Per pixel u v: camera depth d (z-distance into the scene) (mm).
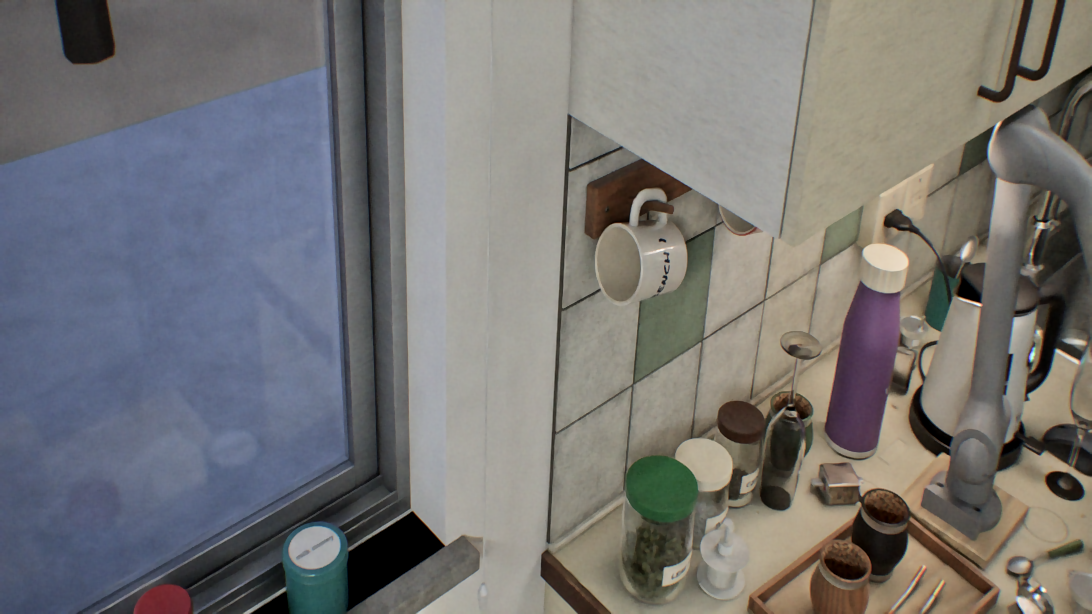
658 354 1547
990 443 1510
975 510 1569
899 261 1598
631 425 1561
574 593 1482
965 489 1577
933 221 2057
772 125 1036
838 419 1698
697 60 1086
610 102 1197
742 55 1042
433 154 1164
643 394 1555
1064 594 1517
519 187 1243
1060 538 1601
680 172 1144
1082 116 2435
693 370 1629
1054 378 1901
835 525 1596
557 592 1514
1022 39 1180
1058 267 2182
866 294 1612
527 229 1277
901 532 1469
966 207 2147
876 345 1621
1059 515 1638
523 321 1328
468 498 1370
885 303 1603
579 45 1211
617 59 1172
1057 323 1715
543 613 1584
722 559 1468
